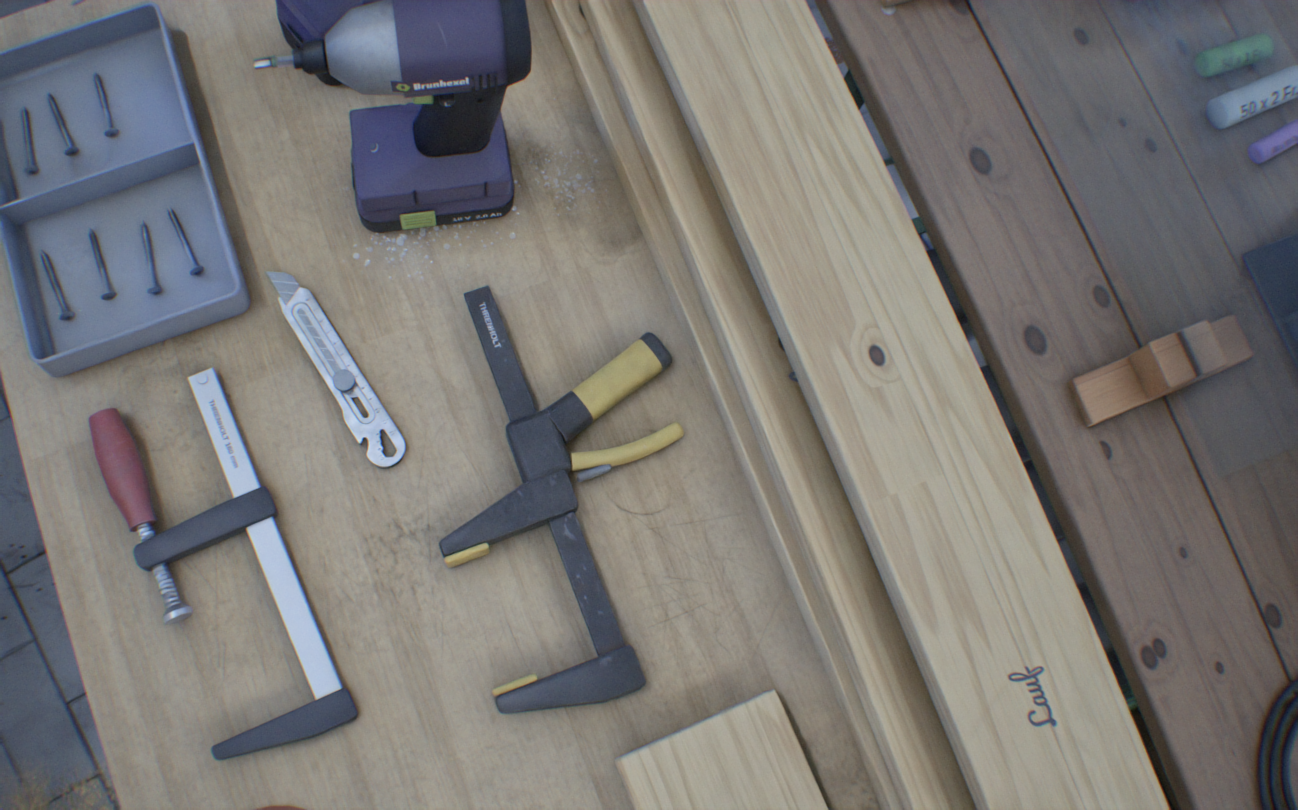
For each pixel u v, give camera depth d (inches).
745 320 34.46
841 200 34.55
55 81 36.55
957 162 40.17
